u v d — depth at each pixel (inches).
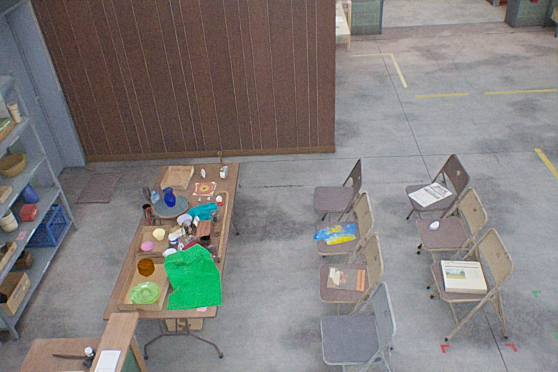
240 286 172.40
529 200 201.35
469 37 354.88
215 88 221.01
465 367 141.84
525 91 280.58
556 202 199.31
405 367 142.97
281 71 215.53
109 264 185.34
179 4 199.10
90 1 199.07
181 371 146.28
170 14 201.58
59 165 238.31
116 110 228.66
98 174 235.92
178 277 133.58
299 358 147.50
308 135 234.73
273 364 146.36
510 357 143.59
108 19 203.31
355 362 125.32
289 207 206.95
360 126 259.17
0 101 177.22
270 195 214.58
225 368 146.22
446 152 234.05
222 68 215.23
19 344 157.77
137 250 146.03
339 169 227.74
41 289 176.90
